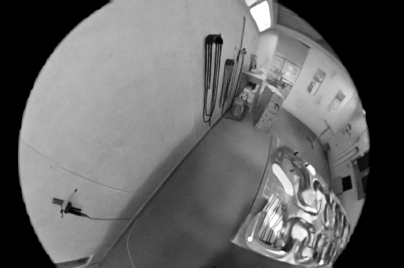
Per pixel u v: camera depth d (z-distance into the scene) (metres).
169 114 0.664
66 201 0.182
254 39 0.829
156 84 0.420
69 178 0.203
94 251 0.374
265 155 1.337
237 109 1.639
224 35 0.427
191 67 0.511
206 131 1.547
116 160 0.464
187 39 0.310
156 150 0.768
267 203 0.369
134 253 0.706
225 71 0.848
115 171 0.487
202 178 1.220
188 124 0.977
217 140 1.502
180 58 0.399
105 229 0.527
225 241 0.818
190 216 0.997
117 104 0.314
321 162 1.137
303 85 1.086
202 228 0.921
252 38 0.755
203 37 0.353
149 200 1.091
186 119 0.893
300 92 1.309
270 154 0.506
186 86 0.616
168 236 0.874
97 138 0.303
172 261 0.700
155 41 0.221
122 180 0.573
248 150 1.394
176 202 1.082
